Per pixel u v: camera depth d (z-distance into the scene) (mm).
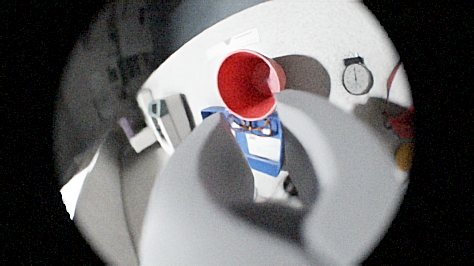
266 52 188
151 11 1475
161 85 564
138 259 206
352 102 130
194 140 54
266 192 424
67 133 859
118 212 346
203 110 333
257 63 203
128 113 1940
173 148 465
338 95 144
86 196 187
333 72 132
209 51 263
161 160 835
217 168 52
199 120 465
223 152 62
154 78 595
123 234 256
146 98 737
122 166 829
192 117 491
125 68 1881
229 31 203
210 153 50
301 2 96
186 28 1276
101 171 418
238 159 78
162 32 1639
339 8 66
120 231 253
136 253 228
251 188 92
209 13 963
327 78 144
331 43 110
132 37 1590
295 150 56
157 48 2036
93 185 272
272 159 313
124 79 1818
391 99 73
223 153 61
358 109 126
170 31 1497
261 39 178
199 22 1109
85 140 1487
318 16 96
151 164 805
